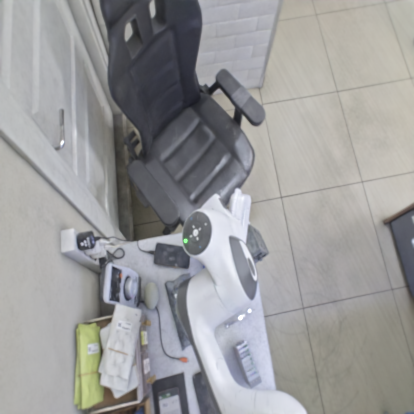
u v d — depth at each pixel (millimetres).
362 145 2159
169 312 1143
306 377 1776
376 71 2317
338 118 2213
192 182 1544
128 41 1210
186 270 1183
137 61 1226
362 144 2161
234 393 518
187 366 1095
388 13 2459
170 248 1195
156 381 1080
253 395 502
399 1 2486
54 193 866
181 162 1582
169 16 1205
